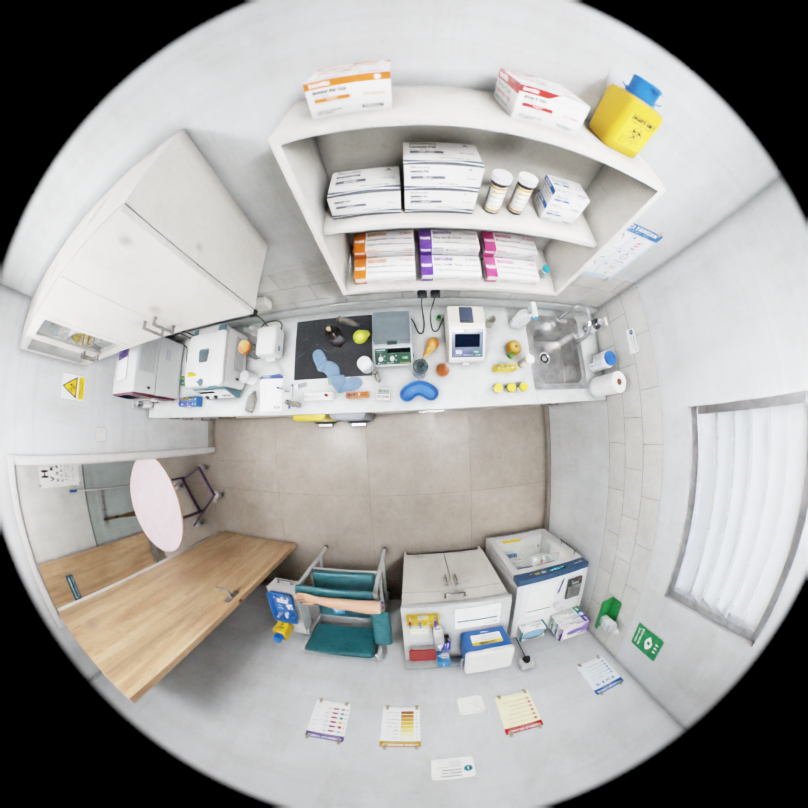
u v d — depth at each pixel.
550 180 0.424
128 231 0.209
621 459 1.177
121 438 1.009
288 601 1.249
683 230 0.472
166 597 0.769
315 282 1.063
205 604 0.880
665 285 0.747
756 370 0.330
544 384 1.338
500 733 0.447
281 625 1.151
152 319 0.553
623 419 1.176
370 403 1.322
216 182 0.384
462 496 2.122
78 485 0.953
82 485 1.011
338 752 0.340
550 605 1.230
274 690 0.689
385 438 2.173
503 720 0.535
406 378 1.337
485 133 0.369
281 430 2.171
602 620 0.915
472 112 0.231
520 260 0.786
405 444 2.169
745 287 0.312
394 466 2.148
